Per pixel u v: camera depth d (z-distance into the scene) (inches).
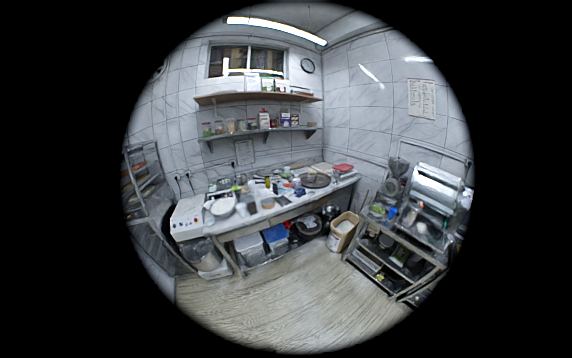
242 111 45.52
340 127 61.60
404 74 22.77
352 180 53.44
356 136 54.45
